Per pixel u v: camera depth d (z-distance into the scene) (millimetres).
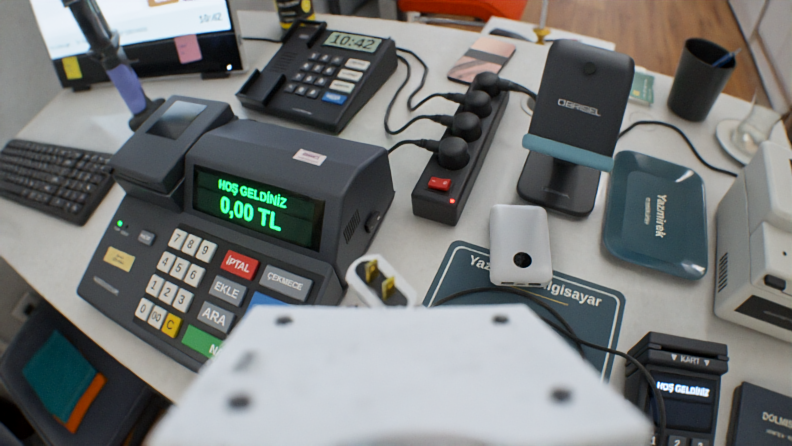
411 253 460
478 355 113
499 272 414
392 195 487
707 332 371
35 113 849
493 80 535
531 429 77
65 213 527
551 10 2272
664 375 307
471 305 417
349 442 66
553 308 407
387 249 465
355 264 214
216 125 461
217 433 72
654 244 437
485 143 501
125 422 620
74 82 761
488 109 521
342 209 373
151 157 425
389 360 110
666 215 459
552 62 282
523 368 105
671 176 492
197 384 89
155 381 384
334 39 644
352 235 407
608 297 408
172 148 430
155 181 404
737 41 2068
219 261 405
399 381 98
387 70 641
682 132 540
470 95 517
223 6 619
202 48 676
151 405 944
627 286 413
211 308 380
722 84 493
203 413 78
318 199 374
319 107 586
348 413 83
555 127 289
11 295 885
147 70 720
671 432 286
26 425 900
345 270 413
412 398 91
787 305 307
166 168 411
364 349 116
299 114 588
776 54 1615
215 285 389
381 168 433
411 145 561
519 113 587
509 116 585
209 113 461
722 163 507
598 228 460
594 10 2270
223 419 77
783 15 1546
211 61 692
